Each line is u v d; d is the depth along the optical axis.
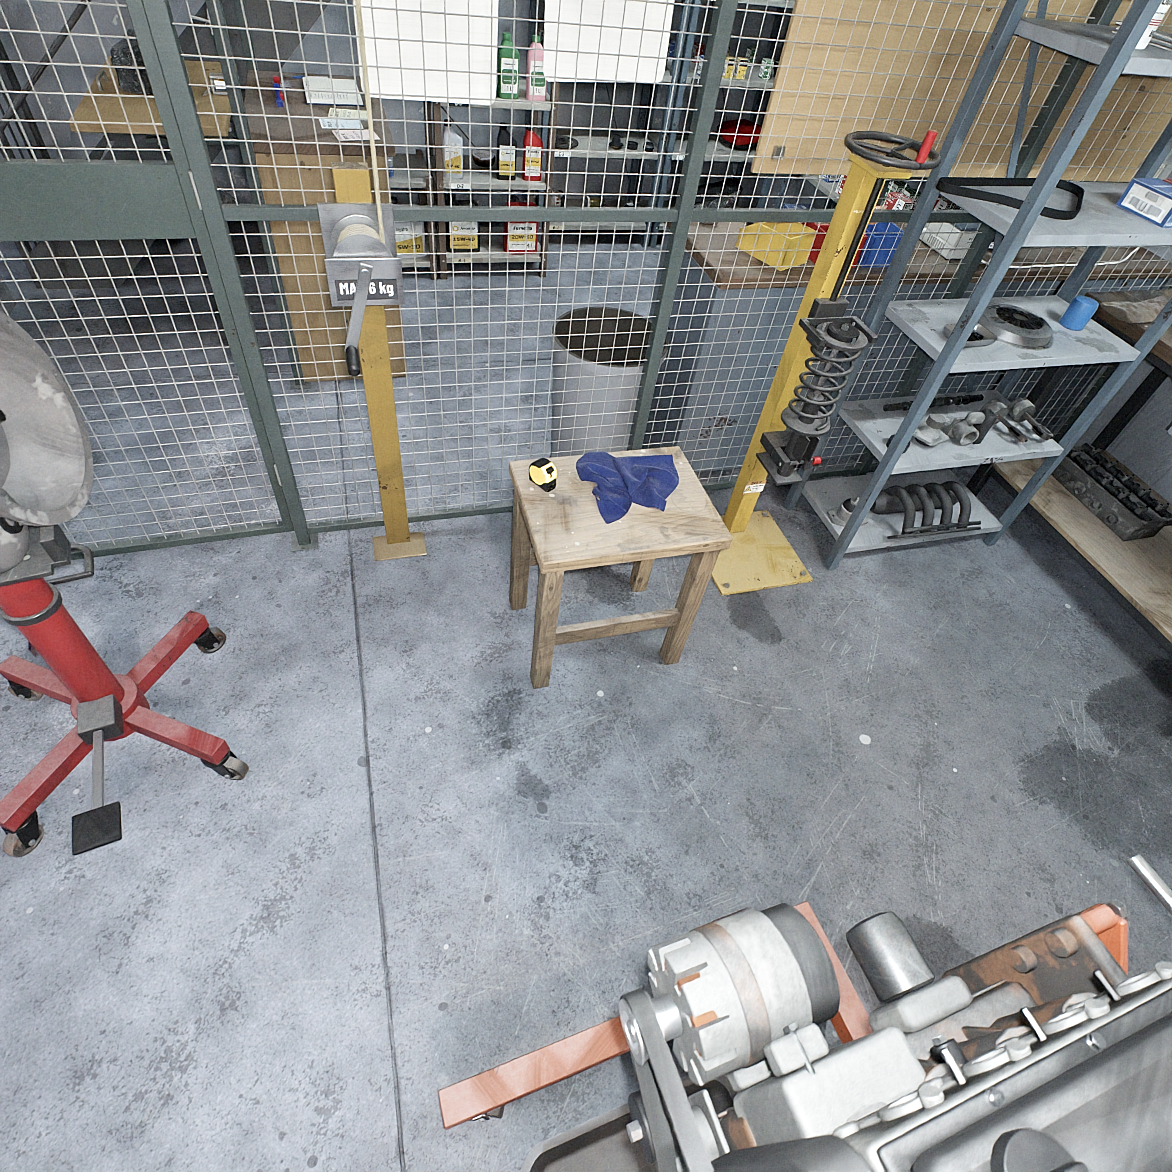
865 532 2.590
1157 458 2.830
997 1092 0.497
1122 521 2.573
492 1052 1.484
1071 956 0.768
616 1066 1.491
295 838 1.736
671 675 2.199
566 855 1.782
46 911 1.569
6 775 1.762
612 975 1.608
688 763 1.997
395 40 1.454
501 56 3.180
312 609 2.218
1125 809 2.053
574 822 1.843
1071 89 1.920
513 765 1.933
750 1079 0.737
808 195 4.728
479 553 2.464
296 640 2.132
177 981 1.507
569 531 1.738
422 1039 1.485
